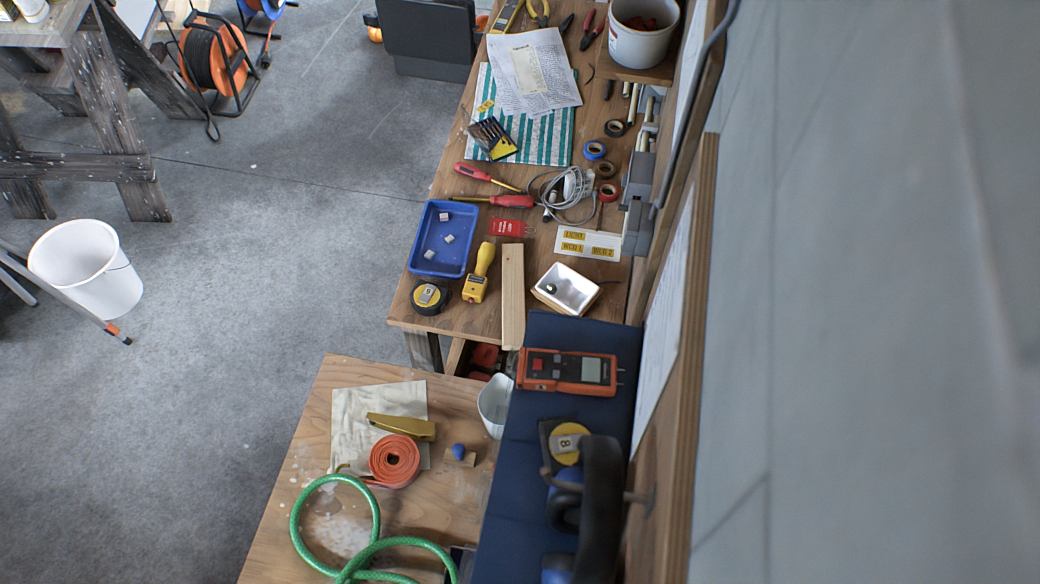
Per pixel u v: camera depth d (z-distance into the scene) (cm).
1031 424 17.5
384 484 130.8
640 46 133.0
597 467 66.5
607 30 144.1
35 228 273.6
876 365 26.5
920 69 27.4
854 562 25.5
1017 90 20.6
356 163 290.7
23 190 267.6
